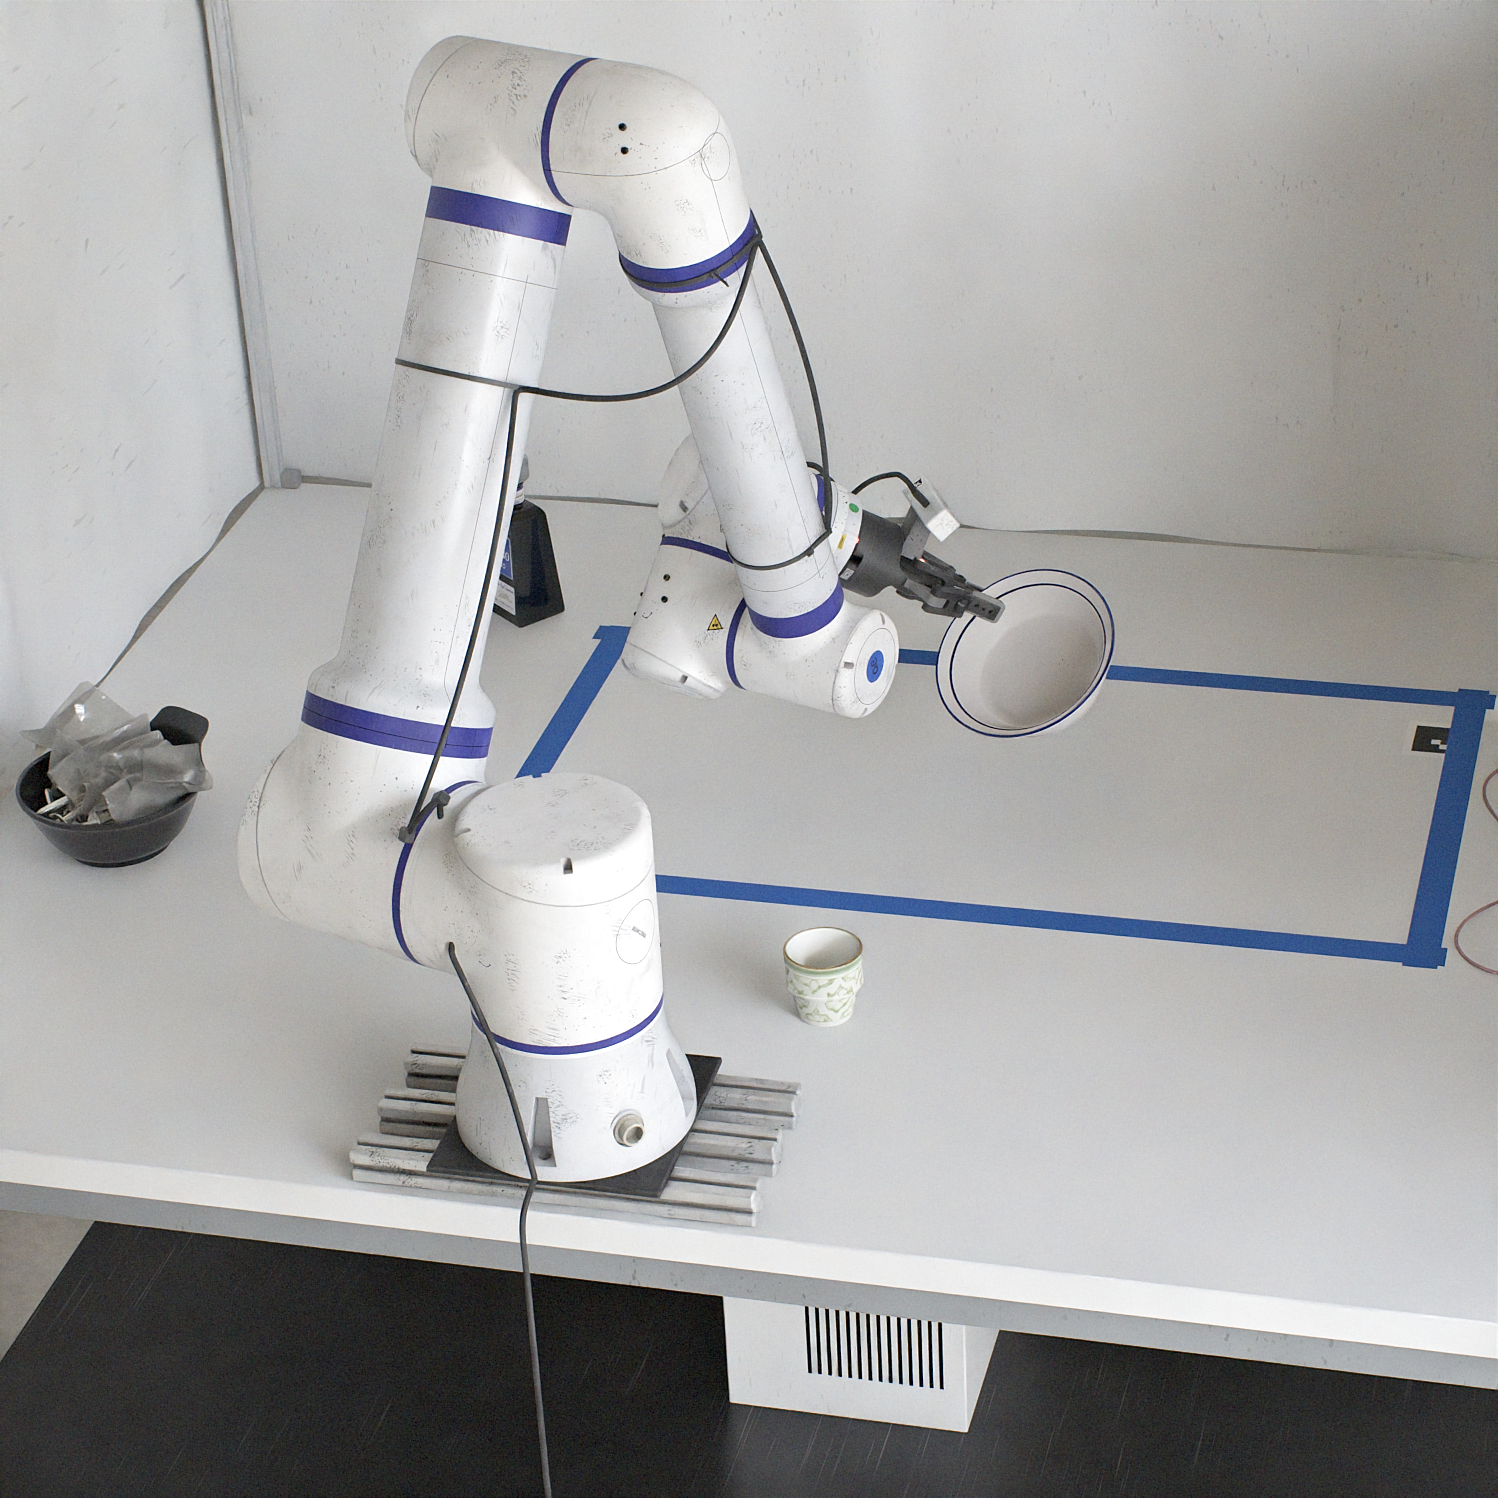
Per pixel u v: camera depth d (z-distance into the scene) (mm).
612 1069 2991
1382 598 3906
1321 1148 3060
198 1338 3770
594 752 3700
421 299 3003
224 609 4015
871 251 3975
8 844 3598
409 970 3365
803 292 4025
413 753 3007
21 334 3654
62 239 3715
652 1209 3020
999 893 3431
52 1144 3154
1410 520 3980
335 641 3937
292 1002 3329
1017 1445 3564
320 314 4191
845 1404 3604
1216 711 3711
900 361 4035
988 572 4003
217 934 3435
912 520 3472
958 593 3470
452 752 3024
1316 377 3915
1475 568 3955
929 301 3994
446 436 2994
